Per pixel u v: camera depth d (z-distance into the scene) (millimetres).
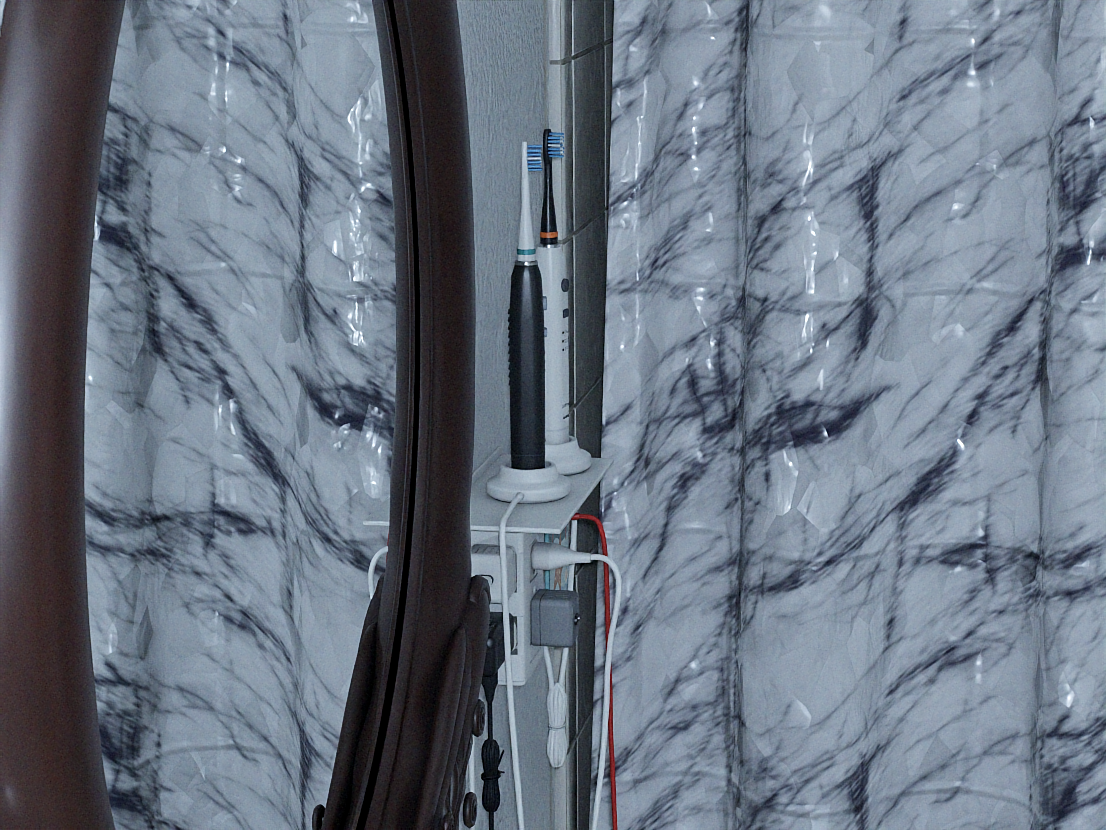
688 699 2529
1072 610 2346
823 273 2352
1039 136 2354
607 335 2433
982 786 2475
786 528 2394
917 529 2441
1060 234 2314
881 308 2384
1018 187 2377
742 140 2426
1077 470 2326
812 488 2381
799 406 2373
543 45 2334
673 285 2464
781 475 2390
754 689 2439
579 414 2494
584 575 2544
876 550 2418
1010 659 2443
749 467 2420
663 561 2501
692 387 2486
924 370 2419
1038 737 2399
